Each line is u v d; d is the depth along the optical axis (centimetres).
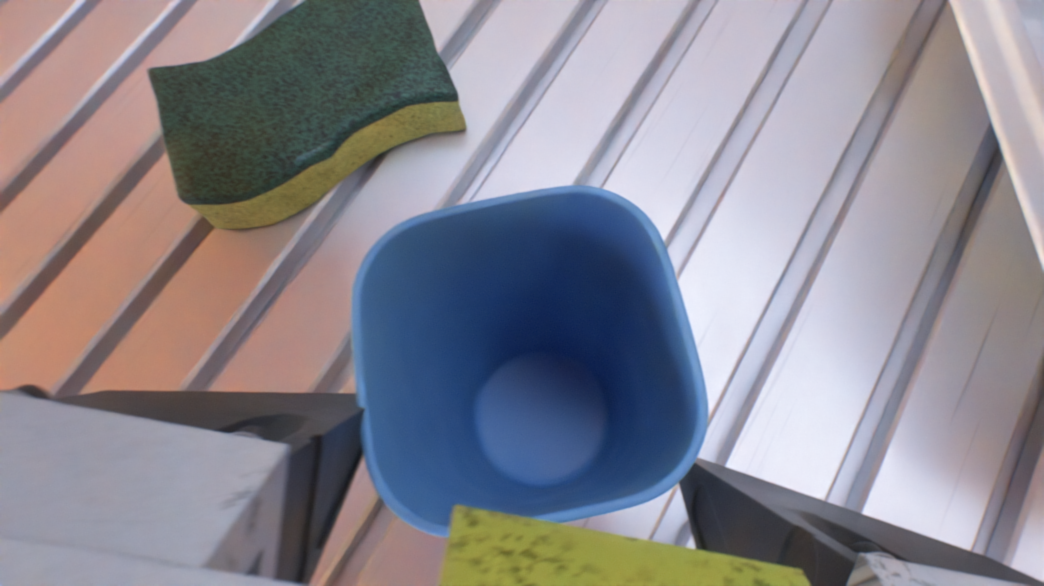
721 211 23.3
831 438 20.3
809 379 21.0
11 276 24.6
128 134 26.5
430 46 23.6
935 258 23.3
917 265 22.0
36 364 23.3
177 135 23.2
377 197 24.6
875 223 22.7
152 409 8.2
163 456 6.5
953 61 24.7
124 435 6.7
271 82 23.7
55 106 27.3
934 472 19.7
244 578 5.1
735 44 25.8
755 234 22.9
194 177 22.4
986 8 20.3
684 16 26.7
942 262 23.2
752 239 22.8
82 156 26.3
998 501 20.4
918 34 26.7
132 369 22.9
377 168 25.1
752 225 23.0
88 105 27.7
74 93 27.5
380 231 24.1
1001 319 21.2
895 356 22.2
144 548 5.3
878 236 22.5
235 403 9.7
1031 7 24.5
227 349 23.8
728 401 22.1
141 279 24.2
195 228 25.1
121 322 24.1
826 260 22.3
